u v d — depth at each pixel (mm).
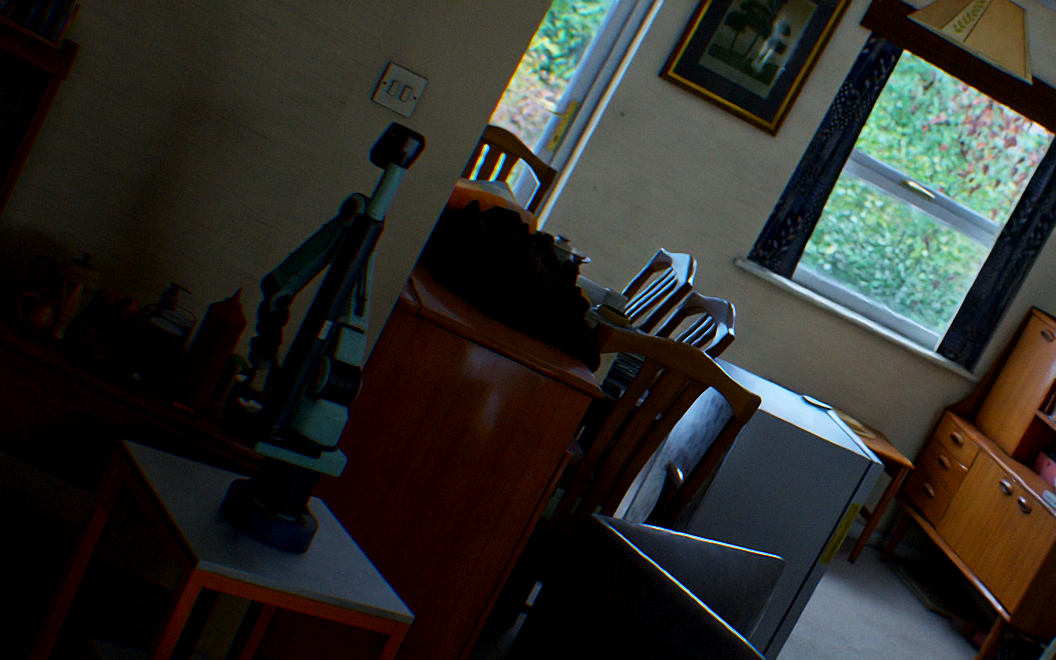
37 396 3491
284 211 4037
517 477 4436
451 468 4381
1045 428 8763
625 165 8427
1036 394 8786
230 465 3648
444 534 4417
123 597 3849
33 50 3501
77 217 3896
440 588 4448
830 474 6034
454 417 4352
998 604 8061
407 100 4049
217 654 4243
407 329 4266
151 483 3293
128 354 3772
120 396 3564
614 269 8536
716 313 6028
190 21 3867
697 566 4636
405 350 4277
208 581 3136
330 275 3245
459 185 6608
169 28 3857
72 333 3691
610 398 5491
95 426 3543
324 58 3978
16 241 3866
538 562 5692
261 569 3225
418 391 4310
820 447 5997
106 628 3717
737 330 8785
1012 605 7970
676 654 4204
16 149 3582
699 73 8402
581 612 4378
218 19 3885
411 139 3229
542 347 4514
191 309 4027
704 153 8521
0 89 3547
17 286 3752
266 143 3987
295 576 3282
